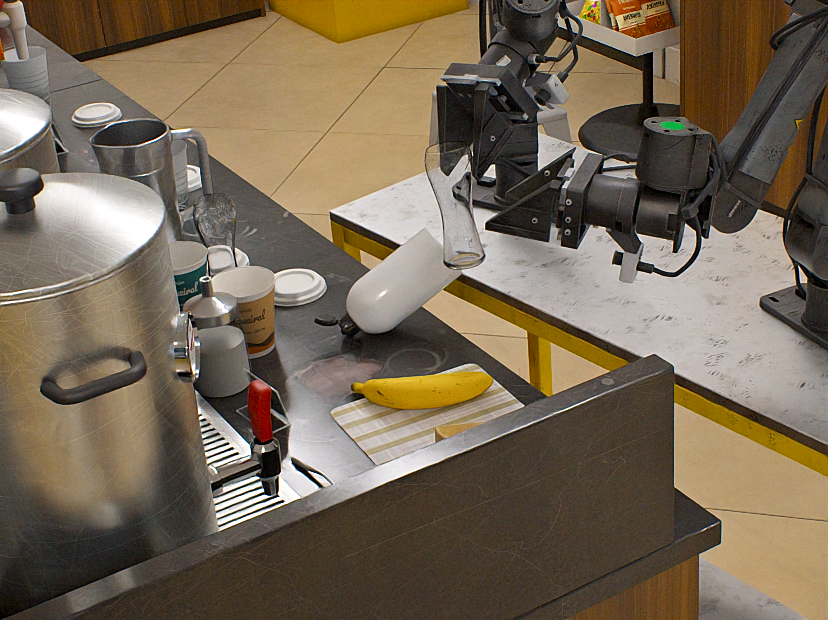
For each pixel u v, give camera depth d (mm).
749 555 2854
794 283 1898
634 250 1658
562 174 1625
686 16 3994
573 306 1892
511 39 1710
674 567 1495
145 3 5728
